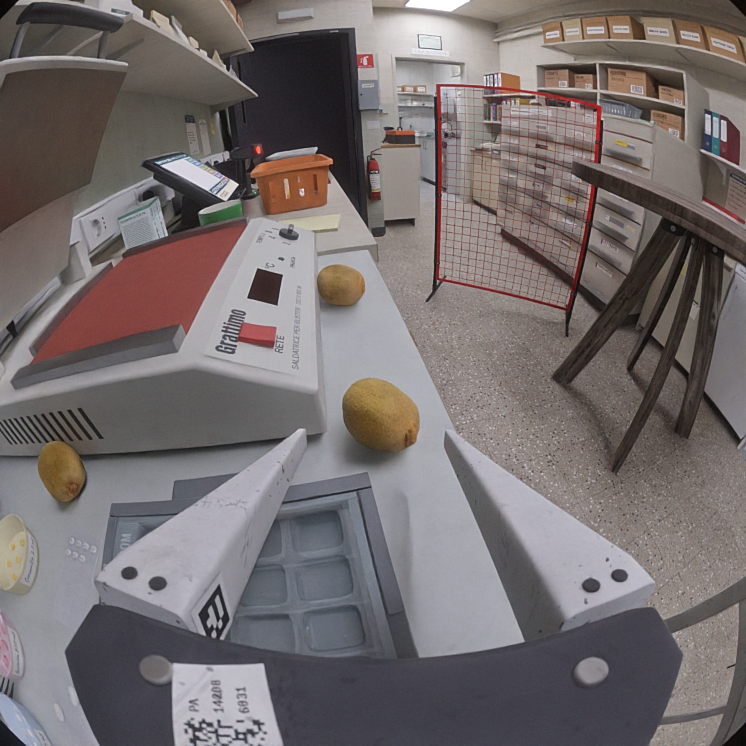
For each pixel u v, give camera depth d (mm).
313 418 223
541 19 1737
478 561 167
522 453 1244
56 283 379
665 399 1359
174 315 224
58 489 167
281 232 385
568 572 56
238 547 77
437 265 2111
